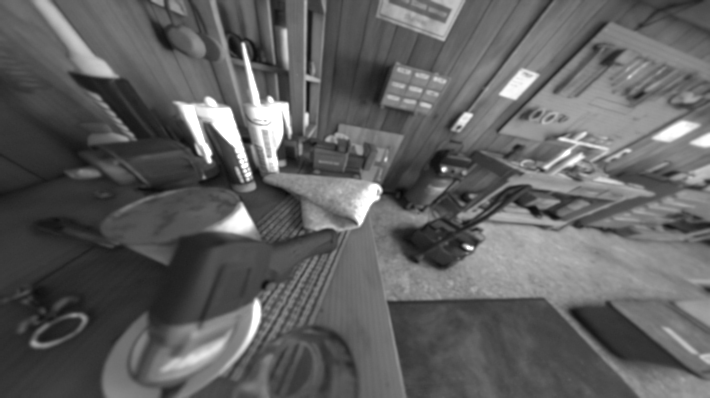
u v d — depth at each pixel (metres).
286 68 0.701
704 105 1.272
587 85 1.169
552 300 1.231
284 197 0.397
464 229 0.943
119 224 0.152
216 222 0.165
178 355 0.108
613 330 1.003
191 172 0.224
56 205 0.268
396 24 0.940
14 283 0.181
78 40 0.175
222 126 0.263
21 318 0.161
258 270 0.145
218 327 0.121
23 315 0.163
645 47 1.039
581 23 0.960
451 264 1.181
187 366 0.112
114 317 0.174
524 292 1.244
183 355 0.111
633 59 1.086
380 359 0.185
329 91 1.198
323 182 0.398
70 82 0.315
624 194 1.527
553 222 1.940
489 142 1.587
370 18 0.918
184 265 0.115
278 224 0.319
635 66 1.117
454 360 0.821
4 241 0.212
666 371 0.967
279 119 0.415
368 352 0.188
